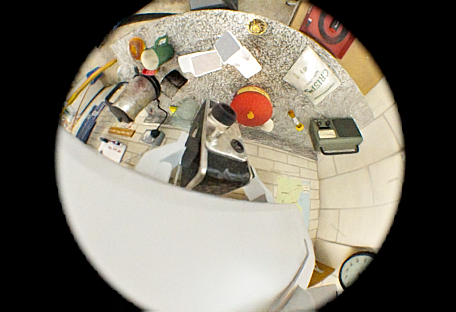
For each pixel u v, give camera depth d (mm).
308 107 310
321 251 283
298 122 380
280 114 397
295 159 576
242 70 239
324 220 387
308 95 248
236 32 131
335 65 109
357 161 262
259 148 562
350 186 284
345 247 154
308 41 94
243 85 307
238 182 67
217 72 268
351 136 212
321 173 538
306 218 429
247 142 564
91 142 348
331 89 188
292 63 180
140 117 524
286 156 574
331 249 229
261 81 276
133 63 169
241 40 154
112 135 428
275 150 577
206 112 82
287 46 136
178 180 427
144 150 446
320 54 110
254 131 560
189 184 63
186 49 180
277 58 183
